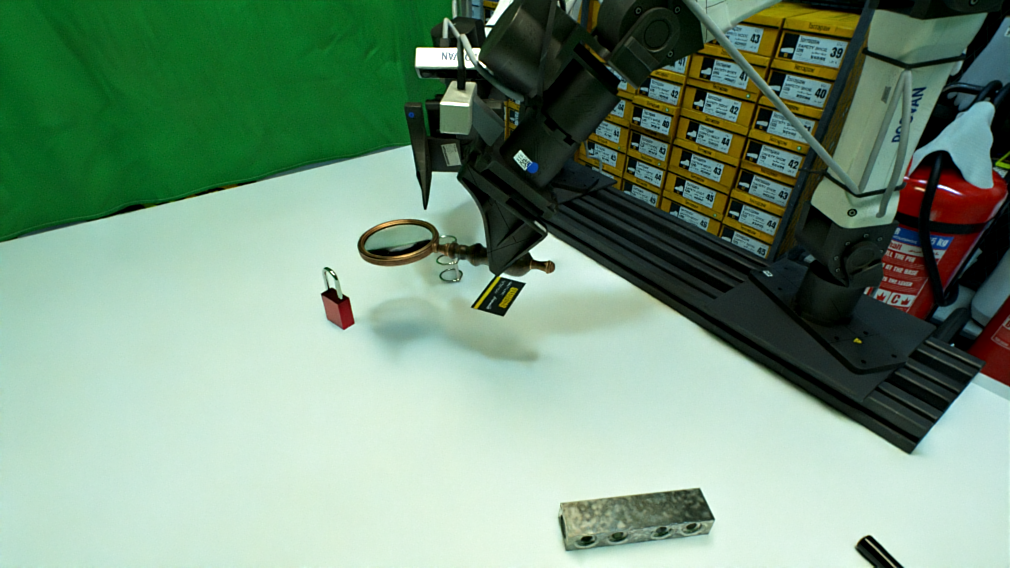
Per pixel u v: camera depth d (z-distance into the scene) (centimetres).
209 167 101.7
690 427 56.8
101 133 89.7
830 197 54.8
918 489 51.1
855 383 56.1
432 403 59.3
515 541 46.5
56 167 87.2
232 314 72.0
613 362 64.9
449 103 42.0
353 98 111.3
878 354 58.3
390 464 52.8
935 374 58.1
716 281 73.3
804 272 73.1
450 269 80.9
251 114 101.3
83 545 46.1
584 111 43.6
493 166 45.5
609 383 62.0
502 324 70.7
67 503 49.3
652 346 67.3
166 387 61.1
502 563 44.9
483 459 53.3
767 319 64.7
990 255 183.0
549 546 46.1
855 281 56.9
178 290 76.4
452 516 48.3
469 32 63.0
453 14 74.9
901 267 138.9
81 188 90.3
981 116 128.3
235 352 65.9
